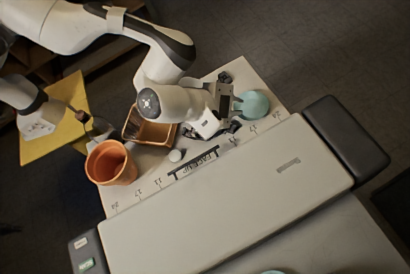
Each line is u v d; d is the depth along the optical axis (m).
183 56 0.566
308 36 2.091
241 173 0.722
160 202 0.740
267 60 2.084
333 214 0.702
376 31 1.965
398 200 1.221
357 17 2.060
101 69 2.492
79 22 0.519
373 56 1.882
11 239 1.948
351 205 0.700
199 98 0.624
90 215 1.879
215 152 0.793
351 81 1.841
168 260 0.669
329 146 0.711
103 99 2.321
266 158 0.723
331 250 0.667
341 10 2.126
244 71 0.965
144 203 0.750
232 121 0.891
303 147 0.711
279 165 0.706
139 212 0.742
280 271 0.657
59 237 1.862
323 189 0.654
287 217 0.647
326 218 0.702
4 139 2.423
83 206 1.923
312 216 0.713
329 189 0.651
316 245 0.681
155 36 0.550
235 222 0.671
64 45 0.539
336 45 1.995
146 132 0.949
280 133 0.743
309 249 0.681
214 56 2.228
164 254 0.678
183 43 0.564
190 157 0.871
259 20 2.283
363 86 1.804
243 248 0.650
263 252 0.704
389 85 1.762
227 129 0.870
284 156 0.713
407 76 1.757
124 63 2.450
